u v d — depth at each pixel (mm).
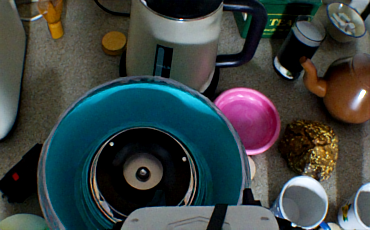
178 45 441
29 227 379
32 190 479
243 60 555
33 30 630
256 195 532
